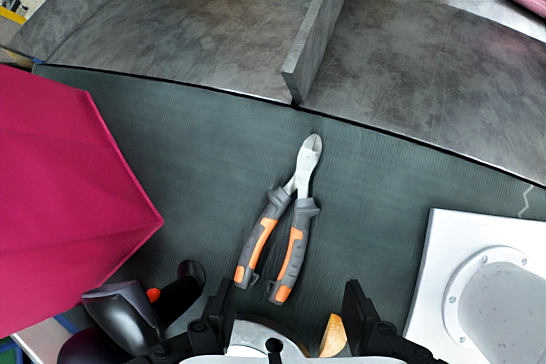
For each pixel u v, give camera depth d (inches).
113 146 14.67
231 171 12.97
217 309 5.17
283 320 12.10
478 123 11.08
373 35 14.65
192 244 13.43
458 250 9.64
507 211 9.52
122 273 14.65
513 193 9.46
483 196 9.89
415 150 10.81
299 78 9.94
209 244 13.18
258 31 15.66
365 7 16.26
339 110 12.12
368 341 4.25
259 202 12.57
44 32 16.97
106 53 16.77
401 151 10.97
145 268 14.19
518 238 8.85
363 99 12.31
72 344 9.98
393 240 10.95
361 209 11.37
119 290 7.59
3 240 5.78
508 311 6.10
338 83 12.93
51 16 16.97
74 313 15.95
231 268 12.85
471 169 10.09
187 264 13.14
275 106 12.49
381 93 12.40
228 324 5.56
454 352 9.35
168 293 10.54
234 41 15.38
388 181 11.10
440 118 11.42
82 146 12.10
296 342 9.76
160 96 14.20
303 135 12.12
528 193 9.23
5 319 8.38
